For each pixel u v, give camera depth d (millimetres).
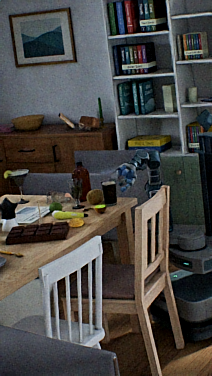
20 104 6663
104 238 4943
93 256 3111
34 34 6394
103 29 6078
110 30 5759
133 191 5026
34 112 6613
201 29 5646
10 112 6738
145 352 4005
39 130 6316
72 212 3862
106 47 5738
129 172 4104
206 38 5502
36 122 6291
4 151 6354
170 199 5805
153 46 5761
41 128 6403
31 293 3831
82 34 6182
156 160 4212
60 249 3476
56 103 6479
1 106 6768
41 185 5081
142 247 3517
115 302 3636
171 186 5771
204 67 5716
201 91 5780
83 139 5948
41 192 5095
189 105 5553
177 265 4073
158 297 4162
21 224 3870
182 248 4084
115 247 4937
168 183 5777
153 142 5803
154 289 3768
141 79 5997
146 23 5588
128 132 6019
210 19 5591
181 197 5745
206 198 4210
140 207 3486
